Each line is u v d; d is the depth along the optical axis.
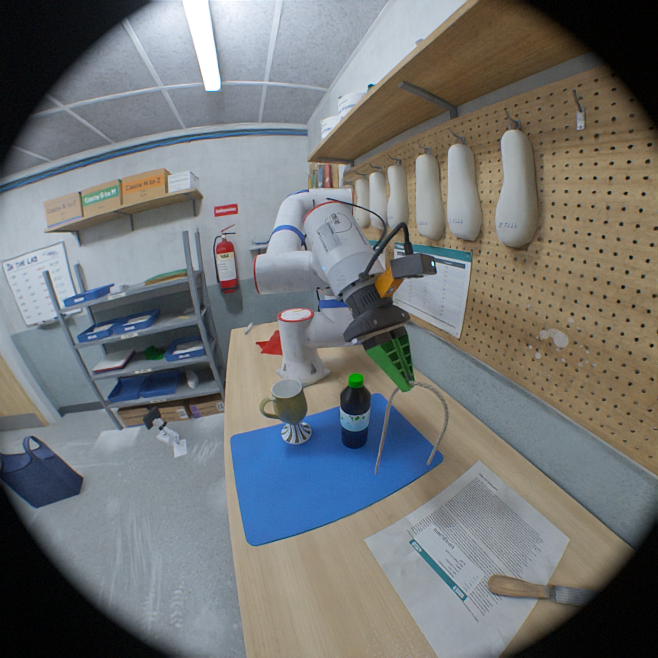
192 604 0.396
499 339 0.439
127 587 0.356
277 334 1.041
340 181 1.093
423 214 0.538
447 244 0.540
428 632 0.117
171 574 0.485
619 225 0.162
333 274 0.290
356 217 0.892
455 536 0.247
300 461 0.439
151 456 1.121
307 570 0.217
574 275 0.248
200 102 0.782
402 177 0.604
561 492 0.249
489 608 0.125
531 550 0.178
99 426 1.217
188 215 1.333
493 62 0.180
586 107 0.128
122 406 1.215
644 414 0.139
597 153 0.147
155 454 1.148
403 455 0.443
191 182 1.087
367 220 0.872
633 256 0.147
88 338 0.984
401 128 0.534
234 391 0.670
